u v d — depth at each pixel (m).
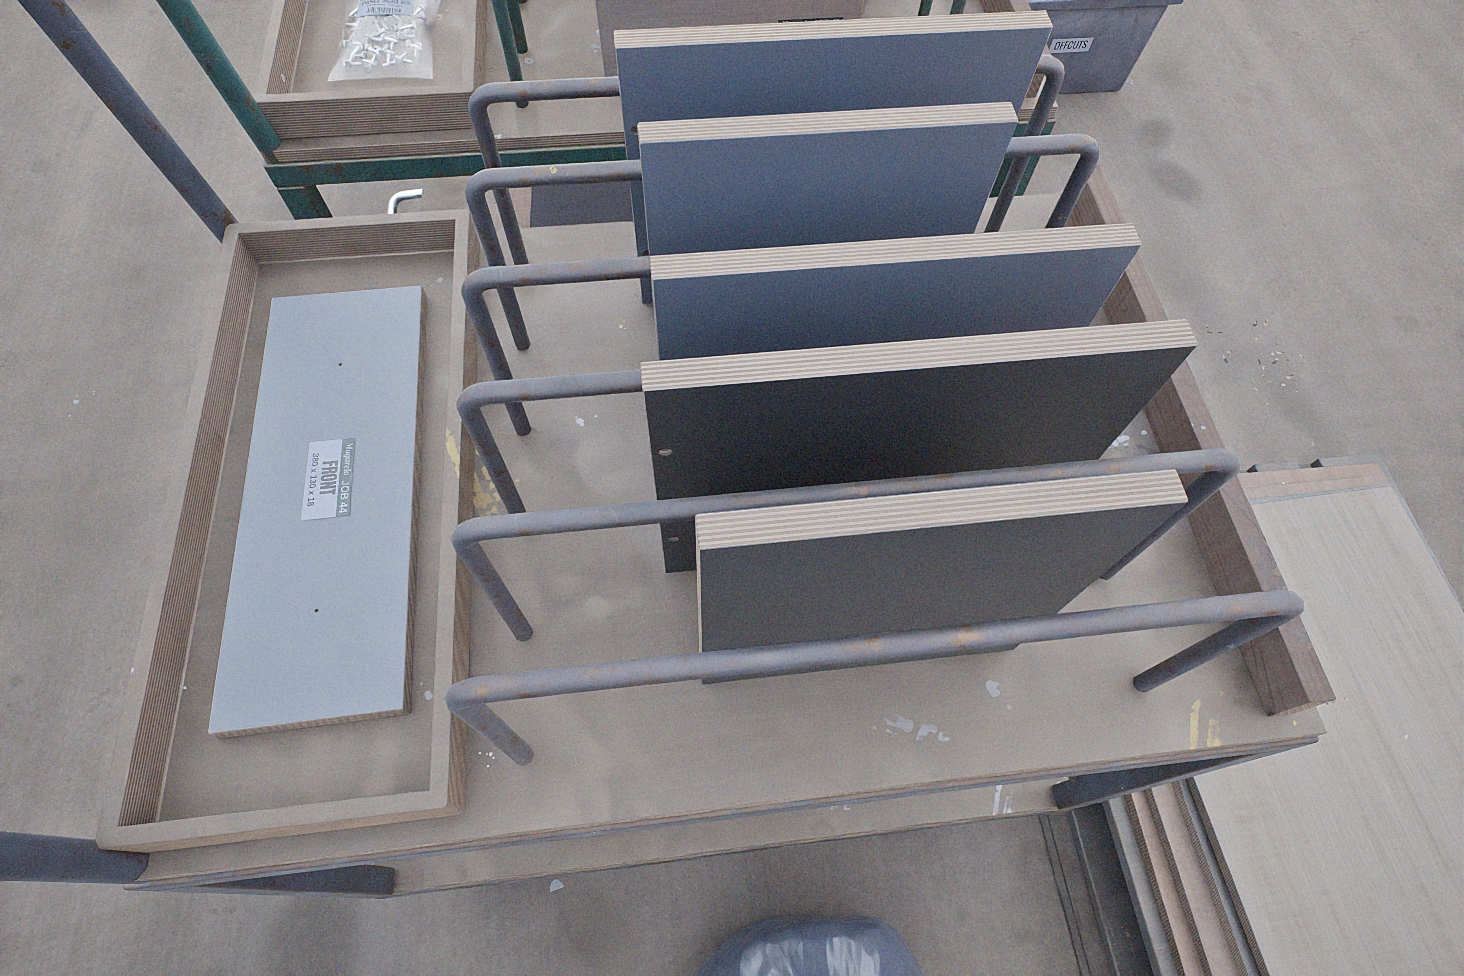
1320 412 1.517
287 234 0.752
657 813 0.574
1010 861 1.156
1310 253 1.695
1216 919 0.969
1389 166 1.820
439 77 0.903
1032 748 0.602
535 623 0.633
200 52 0.752
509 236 0.747
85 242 1.610
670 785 0.583
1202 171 1.795
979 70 0.595
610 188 1.436
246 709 0.575
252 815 0.525
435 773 0.540
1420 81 1.955
